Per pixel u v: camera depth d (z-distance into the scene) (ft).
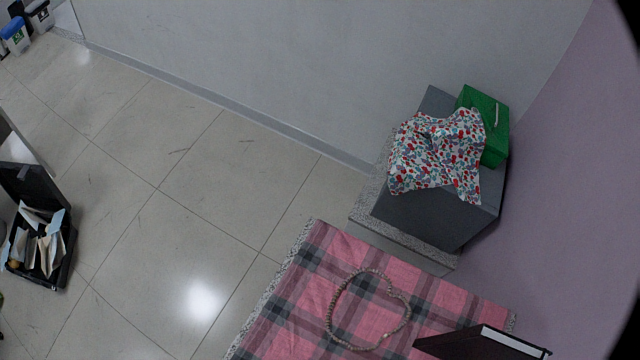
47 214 4.243
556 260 1.410
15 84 6.305
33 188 3.953
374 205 3.263
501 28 2.396
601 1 1.372
